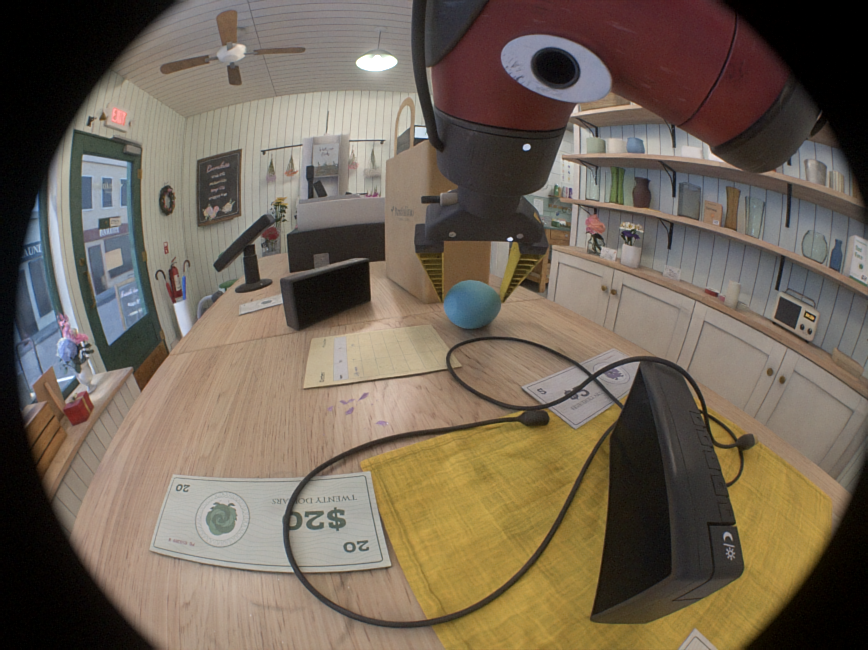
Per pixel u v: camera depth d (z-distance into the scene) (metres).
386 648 0.061
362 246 0.722
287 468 0.153
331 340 0.319
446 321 0.383
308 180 0.836
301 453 0.167
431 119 0.124
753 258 0.777
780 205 0.543
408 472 0.162
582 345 0.328
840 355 0.293
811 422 0.392
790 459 0.103
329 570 0.094
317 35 1.089
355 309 0.419
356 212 0.690
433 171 0.360
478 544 0.117
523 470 0.164
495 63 0.080
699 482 0.065
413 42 0.076
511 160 0.137
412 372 0.266
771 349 0.611
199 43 0.576
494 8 0.054
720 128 0.054
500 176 0.149
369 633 0.067
